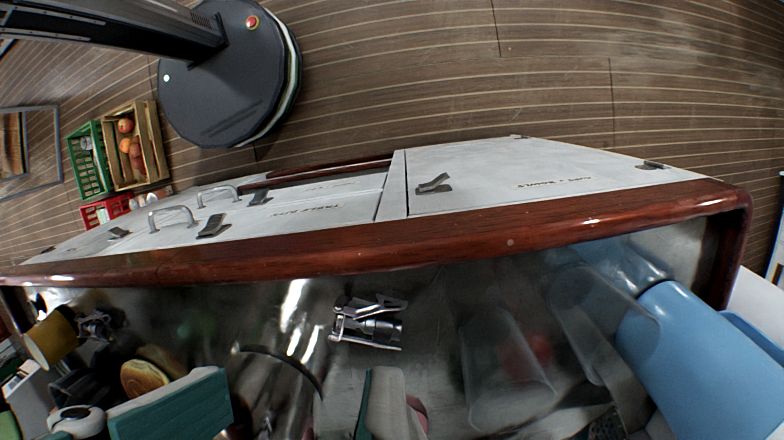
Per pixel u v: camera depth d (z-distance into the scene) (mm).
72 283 281
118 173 1101
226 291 300
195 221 472
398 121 1097
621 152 1072
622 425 275
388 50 1017
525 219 244
